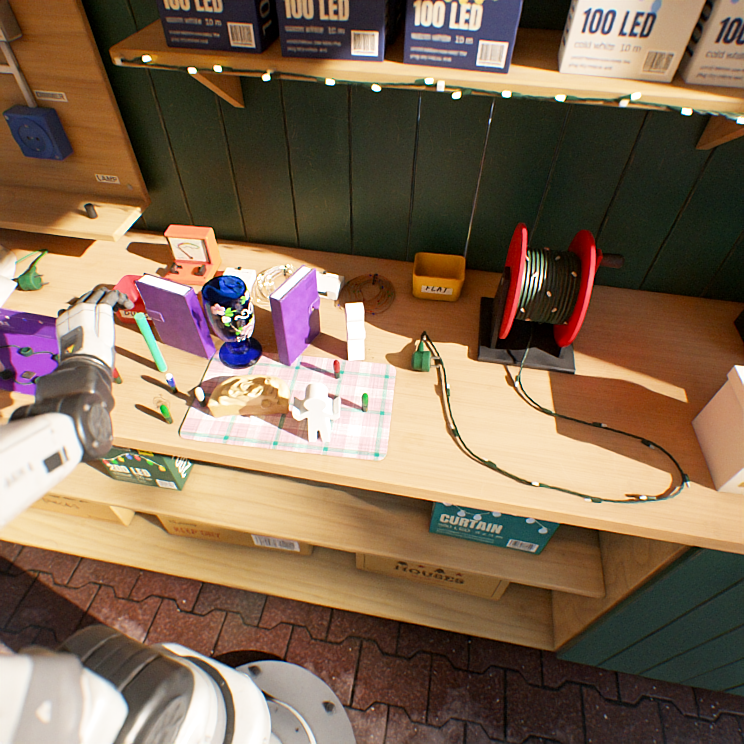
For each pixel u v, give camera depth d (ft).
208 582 4.885
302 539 3.553
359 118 2.853
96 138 3.105
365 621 4.671
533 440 2.534
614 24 1.831
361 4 1.892
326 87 2.763
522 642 4.218
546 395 2.731
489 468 2.422
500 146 2.829
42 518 4.885
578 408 2.674
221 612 4.705
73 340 1.949
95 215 3.216
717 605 2.808
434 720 4.167
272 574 4.561
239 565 4.611
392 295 3.275
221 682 2.113
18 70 2.844
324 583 4.515
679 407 2.688
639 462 2.456
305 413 2.314
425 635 4.599
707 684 3.935
